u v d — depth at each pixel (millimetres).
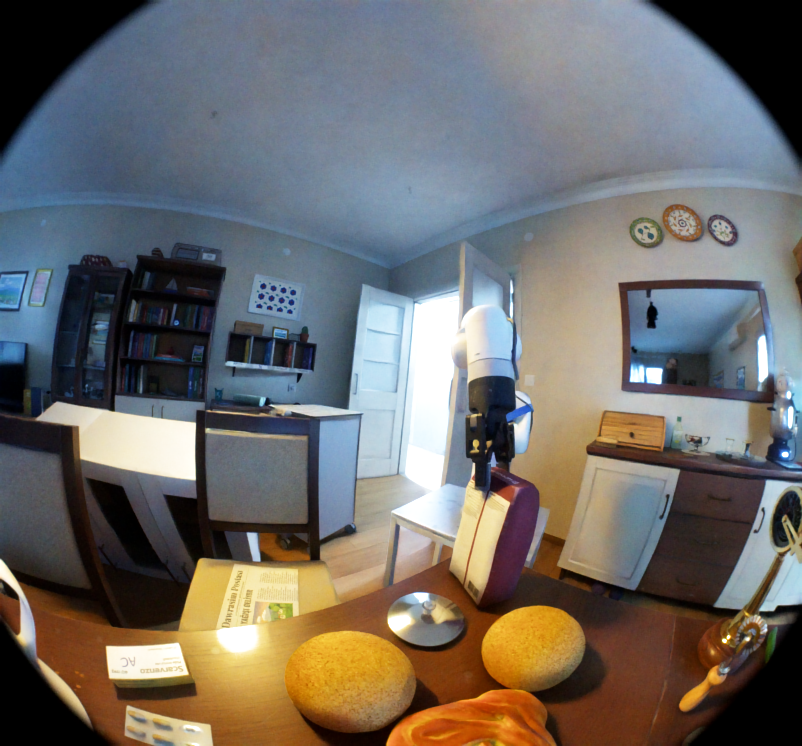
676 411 998
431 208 2120
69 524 166
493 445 341
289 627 215
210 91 600
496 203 1879
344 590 1062
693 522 577
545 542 1555
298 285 2698
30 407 669
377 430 2850
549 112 801
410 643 217
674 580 548
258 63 522
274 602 474
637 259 1176
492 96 814
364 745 71
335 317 3035
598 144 881
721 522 446
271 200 1981
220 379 2273
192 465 679
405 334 2974
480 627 241
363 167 1611
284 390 2715
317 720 83
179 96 519
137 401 1509
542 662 132
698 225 722
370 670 133
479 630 236
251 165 1443
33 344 778
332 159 1505
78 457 226
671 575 574
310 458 767
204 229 1954
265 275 2464
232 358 2335
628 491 899
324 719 83
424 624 238
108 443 555
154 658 77
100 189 910
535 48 389
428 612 255
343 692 107
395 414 2960
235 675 118
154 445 672
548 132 963
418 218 2314
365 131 1224
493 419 364
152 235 1595
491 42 434
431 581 348
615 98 473
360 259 3173
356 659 143
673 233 899
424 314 4781
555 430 1672
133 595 502
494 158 1349
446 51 550
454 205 2024
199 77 451
